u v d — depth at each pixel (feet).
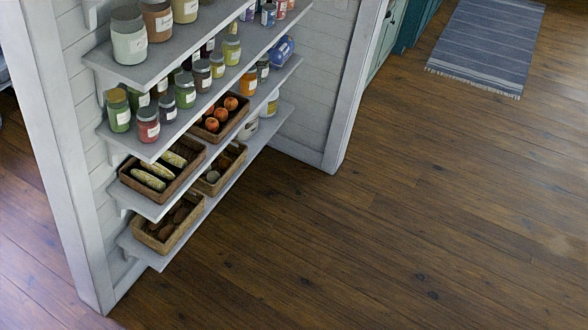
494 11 15.871
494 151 11.243
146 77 5.201
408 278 8.908
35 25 4.705
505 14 15.720
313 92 9.928
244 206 10.195
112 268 8.150
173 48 5.605
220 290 8.798
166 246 7.393
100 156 6.600
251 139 9.462
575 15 15.645
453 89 12.956
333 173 10.794
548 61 13.815
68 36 5.229
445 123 11.977
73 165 6.058
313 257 9.267
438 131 11.771
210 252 9.388
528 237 9.511
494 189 10.413
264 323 8.332
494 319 8.313
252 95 8.523
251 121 9.198
